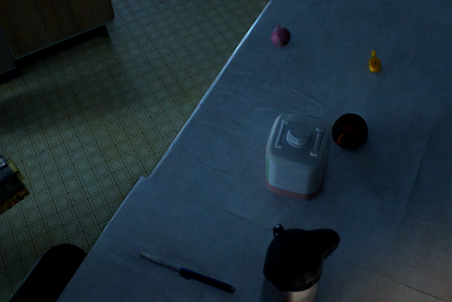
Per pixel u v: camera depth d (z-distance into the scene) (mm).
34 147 2652
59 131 2705
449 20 1981
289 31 1895
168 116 2726
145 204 1562
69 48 3078
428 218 1486
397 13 2014
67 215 2407
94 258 1465
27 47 2877
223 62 2938
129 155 2592
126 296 1395
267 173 1513
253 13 3175
